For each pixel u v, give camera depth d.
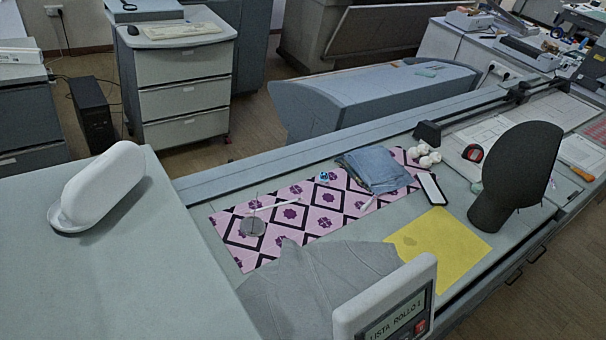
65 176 0.902
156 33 2.079
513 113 1.795
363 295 0.521
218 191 1.065
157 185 0.932
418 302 0.585
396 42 4.241
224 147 2.900
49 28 3.358
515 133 0.972
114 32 2.315
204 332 0.673
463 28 3.346
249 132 3.107
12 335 0.614
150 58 2.111
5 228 0.765
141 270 0.746
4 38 2.056
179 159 2.707
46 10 3.221
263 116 3.328
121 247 0.779
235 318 0.704
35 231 0.772
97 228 0.804
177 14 2.328
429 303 0.610
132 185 0.852
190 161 2.711
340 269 0.948
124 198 0.882
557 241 2.714
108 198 0.786
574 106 2.002
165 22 2.277
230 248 0.940
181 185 1.052
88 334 0.636
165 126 2.466
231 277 0.880
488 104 1.876
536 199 0.979
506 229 1.173
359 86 1.951
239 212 1.037
